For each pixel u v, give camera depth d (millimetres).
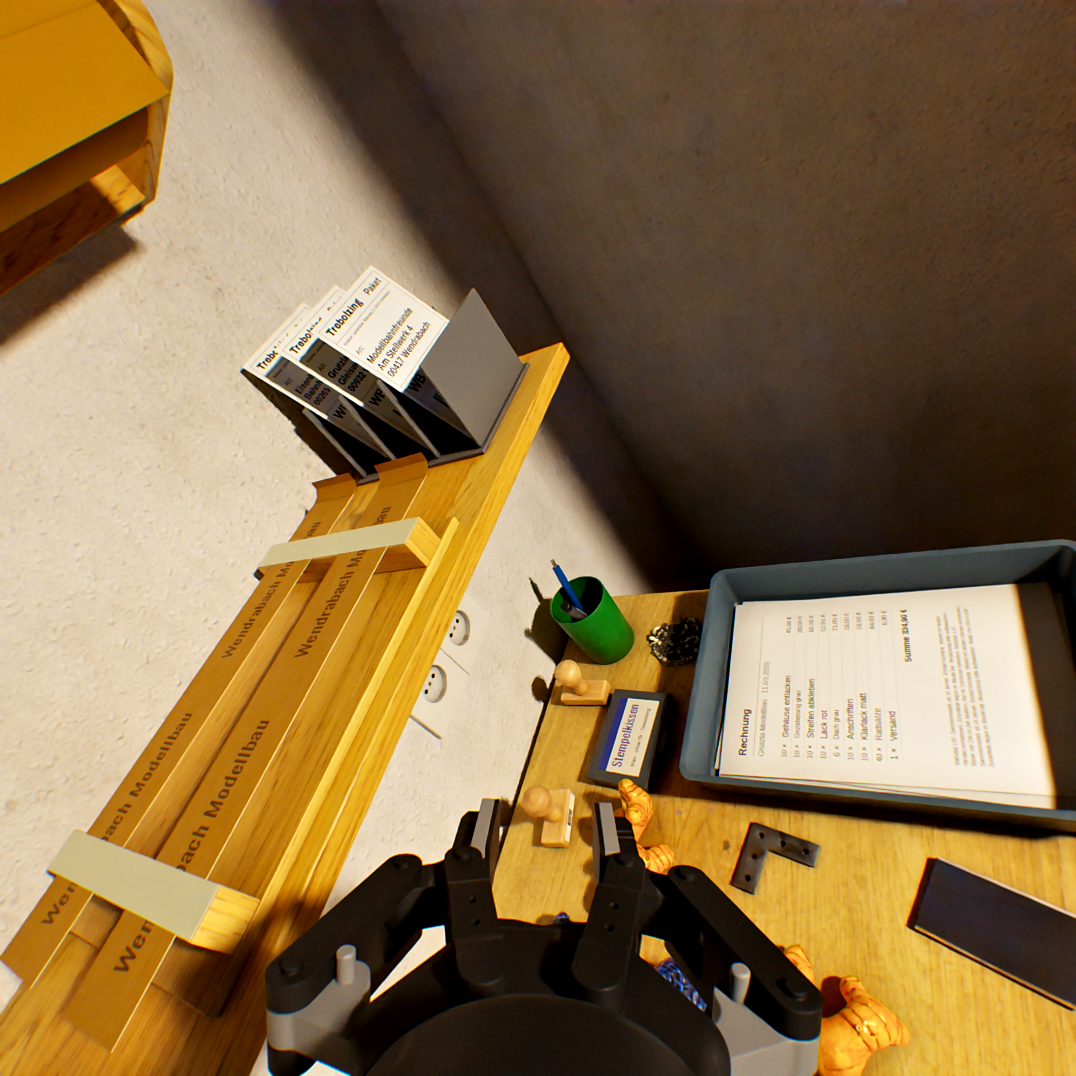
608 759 689
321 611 393
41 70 296
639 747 679
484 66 713
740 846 578
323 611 392
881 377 870
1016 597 589
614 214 803
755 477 1083
